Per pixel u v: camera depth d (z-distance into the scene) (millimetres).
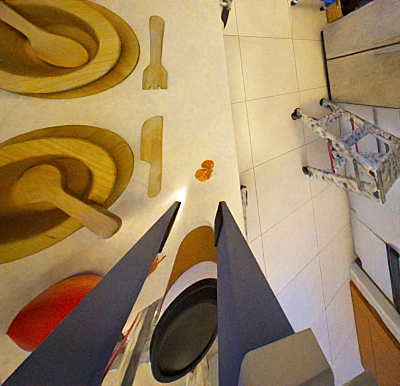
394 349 1229
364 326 1503
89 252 169
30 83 138
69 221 143
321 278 1440
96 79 160
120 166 179
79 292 146
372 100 1196
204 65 246
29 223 139
